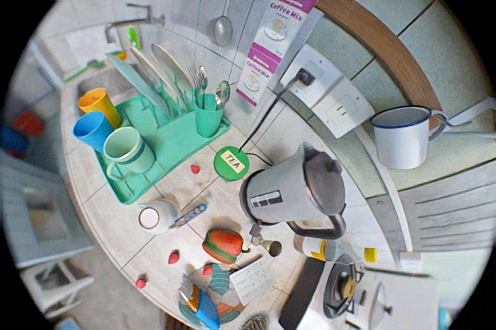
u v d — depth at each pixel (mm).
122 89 376
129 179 193
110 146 135
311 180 127
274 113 271
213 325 96
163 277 149
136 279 121
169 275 157
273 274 240
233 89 294
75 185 117
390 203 183
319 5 70
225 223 259
